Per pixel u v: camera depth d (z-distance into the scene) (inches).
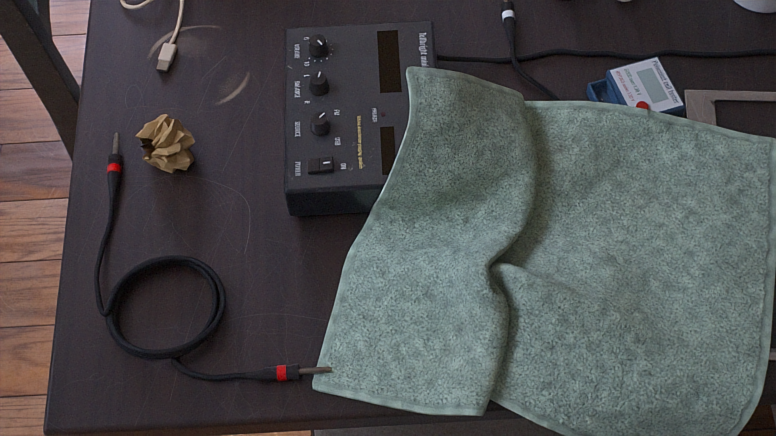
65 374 44.56
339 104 47.99
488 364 43.04
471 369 43.18
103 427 43.45
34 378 77.73
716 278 45.30
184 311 45.75
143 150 49.68
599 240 46.36
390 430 55.48
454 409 42.74
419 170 45.26
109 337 45.29
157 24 53.18
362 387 43.70
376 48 49.41
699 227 46.49
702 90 50.08
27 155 86.88
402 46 49.42
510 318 44.10
